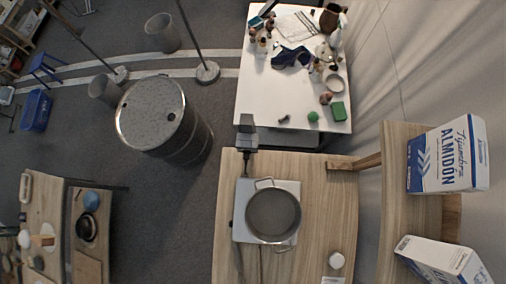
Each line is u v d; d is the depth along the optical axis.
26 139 1.857
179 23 2.115
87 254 1.345
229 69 1.947
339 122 0.976
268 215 0.738
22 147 1.833
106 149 1.797
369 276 0.727
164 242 1.608
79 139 1.829
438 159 0.275
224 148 0.874
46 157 1.792
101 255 1.349
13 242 1.269
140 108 1.102
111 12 2.256
